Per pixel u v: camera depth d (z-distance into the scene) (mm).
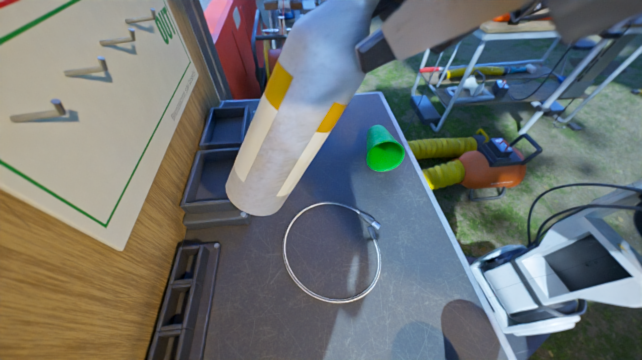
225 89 1242
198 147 525
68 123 228
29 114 182
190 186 433
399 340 335
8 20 187
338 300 363
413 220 457
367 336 337
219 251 406
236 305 361
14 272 181
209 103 613
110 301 264
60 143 219
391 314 355
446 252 417
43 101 207
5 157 177
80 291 231
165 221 380
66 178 222
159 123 376
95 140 256
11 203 183
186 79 483
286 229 438
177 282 342
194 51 548
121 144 293
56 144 215
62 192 217
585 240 454
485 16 93
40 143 202
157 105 375
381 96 736
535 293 515
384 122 649
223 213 429
